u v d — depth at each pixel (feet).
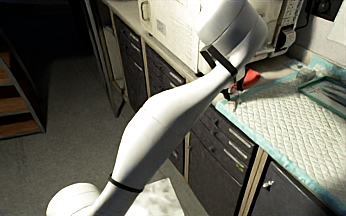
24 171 5.925
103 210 1.370
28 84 8.337
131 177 1.374
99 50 6.017
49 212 1.466
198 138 4.152
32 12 12.058
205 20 1.290
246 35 1.313
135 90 6.208
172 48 3.774
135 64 5.498
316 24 3.668
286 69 3.869
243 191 3.640
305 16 3.763
